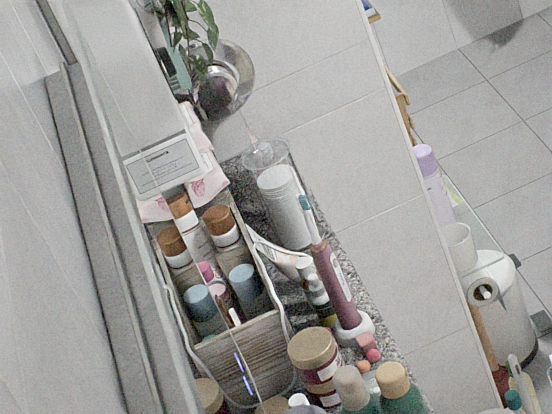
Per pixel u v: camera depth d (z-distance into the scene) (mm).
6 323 609
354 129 2269
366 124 2270
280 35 2144
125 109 1666
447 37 4614
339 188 2323
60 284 812
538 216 3795
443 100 4427
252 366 1707
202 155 1952
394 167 2330
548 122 4130
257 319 1673
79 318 825
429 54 4631
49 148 1064
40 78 1236
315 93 2215
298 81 2195
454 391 2637
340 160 2294
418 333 2537
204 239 1864
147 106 1672
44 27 1530
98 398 763
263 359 1706
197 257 1860
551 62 4384
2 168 793
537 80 4330
